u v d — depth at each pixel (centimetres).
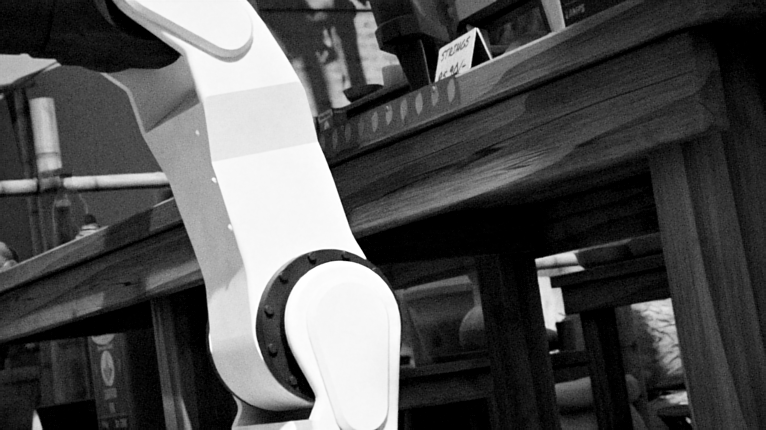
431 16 180.2
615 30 120.2
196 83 134.7
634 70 120.2
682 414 400.5
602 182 219.0
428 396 410.4
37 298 249.5
